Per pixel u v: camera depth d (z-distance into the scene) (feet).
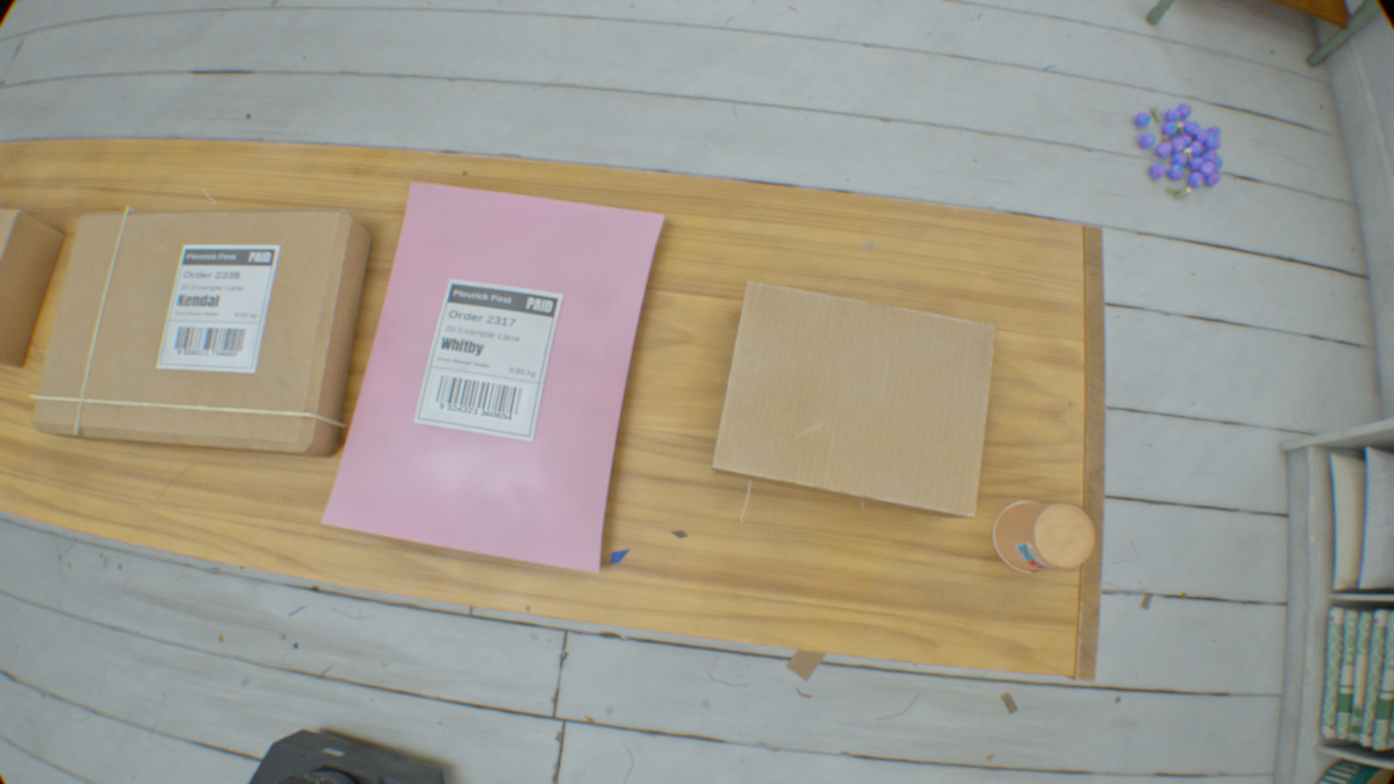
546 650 4.359
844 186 4.999
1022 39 5.263
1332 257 4.868
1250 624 4.319
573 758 4.222
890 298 1.994
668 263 2.024
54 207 2.105
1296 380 4.665
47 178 2.131
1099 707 4.235
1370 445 4.029
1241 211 4.947
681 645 4.370
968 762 4.184
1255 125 5.108
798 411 1.692
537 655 4.353
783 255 2.025
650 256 1.950
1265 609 4.337
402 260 1.944
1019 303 1.988
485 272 1.885
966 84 5.172
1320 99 5.177
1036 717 4.232
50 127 5.261
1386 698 3.297
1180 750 4.160
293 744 3.777
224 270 1.844
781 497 1.880
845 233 2.037
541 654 4.355
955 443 1.672
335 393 1.877
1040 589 1.821
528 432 1.789
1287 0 4.637
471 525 1.779
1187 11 5.343
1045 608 1.810
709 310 1.993
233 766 4.204
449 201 1.980
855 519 1.866
